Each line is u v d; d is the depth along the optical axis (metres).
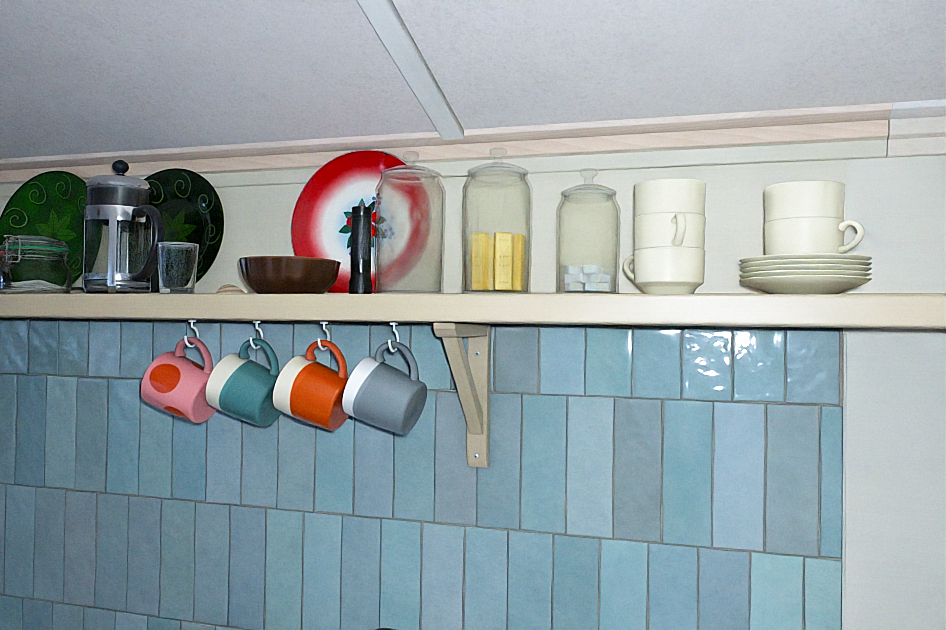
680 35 0.895
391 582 1.203
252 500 1.275
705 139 1.070
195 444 1.309
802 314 0.841
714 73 0.958
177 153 1.295
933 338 1.000
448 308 0.957
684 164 1.087
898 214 1.015
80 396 1.380
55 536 1.389
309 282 1.060
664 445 1.089
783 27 0.865
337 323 1.241
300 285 1.055
